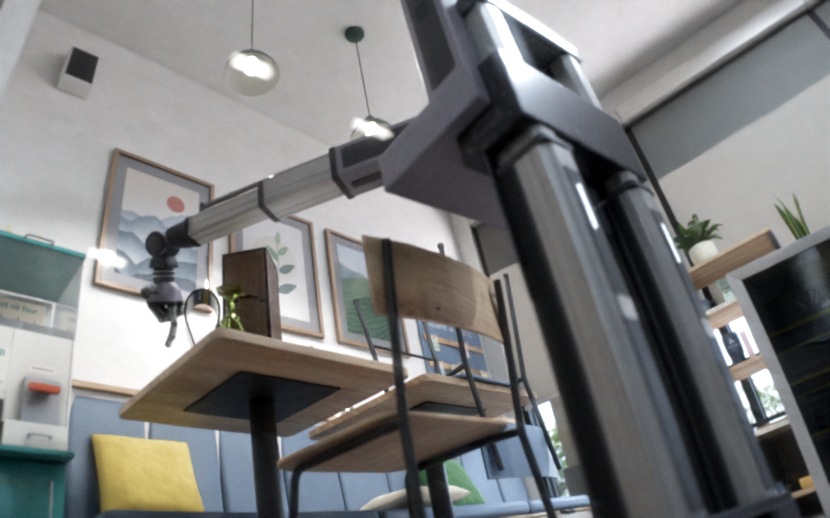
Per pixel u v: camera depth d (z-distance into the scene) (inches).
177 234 54.25
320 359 55.17
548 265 32.24
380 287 41.53
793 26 120.00
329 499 94.77
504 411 84.68
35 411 56.11
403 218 162.04
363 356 123.61
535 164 34.46
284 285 115.48
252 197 53.17
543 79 40.39
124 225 93.23
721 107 129.35
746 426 32.16
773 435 102.84
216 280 103.79
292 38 120.11
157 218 99.24
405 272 43.71
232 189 117.66
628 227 40.11
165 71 118.12
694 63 133.42
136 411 58.73
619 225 40.75
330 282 126.44
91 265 85.72
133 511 55.94
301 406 65.35
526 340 152.25
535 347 149.76
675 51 140.85
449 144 40.35
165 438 79.31
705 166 129.11
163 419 62.20
